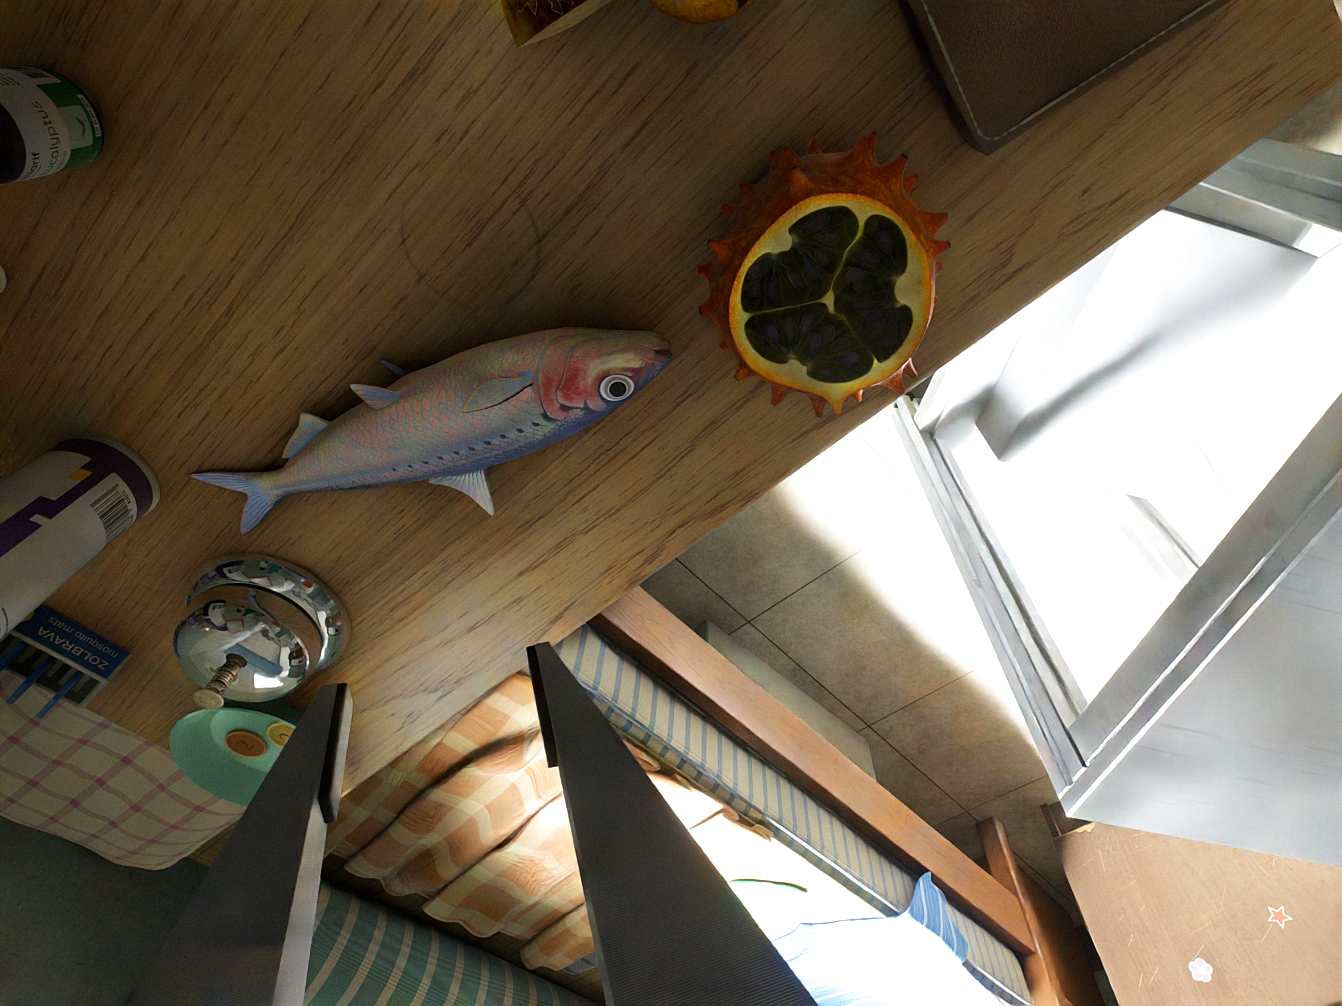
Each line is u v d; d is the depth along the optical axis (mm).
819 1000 1342
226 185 280
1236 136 266
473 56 256
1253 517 468
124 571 385
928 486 947
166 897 1138
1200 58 253
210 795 800
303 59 257
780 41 252
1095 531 1281
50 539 298
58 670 411
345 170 277
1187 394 865
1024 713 648
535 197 281
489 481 351
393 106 265
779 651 1449
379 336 312
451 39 253
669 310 304
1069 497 1244
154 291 303
